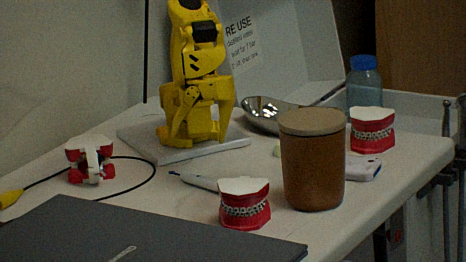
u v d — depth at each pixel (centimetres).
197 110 207.7
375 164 199.1
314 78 280.0
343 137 185.8
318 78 279.5
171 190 198.6
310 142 183.3
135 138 217.0
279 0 271.6
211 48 191.7
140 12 239.7
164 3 246.2
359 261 238.9
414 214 233.3
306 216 186.8
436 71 301.2
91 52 228.5
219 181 185.1
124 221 184.2
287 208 189.8
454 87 311.6
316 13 274.4
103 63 232.0
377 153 207.7
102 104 233.4
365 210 187.8
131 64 239.5
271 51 268.3
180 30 190.5
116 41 234.5
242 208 181.7
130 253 174.3
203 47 206.3
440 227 245.6
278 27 270.9
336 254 179.0
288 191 188.6
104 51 231.7
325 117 187.0
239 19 258.5
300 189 186.6
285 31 273.2
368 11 325.4
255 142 215.9
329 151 184.3
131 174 205.7
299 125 184.5
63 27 220.7
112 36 233.2
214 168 206.1
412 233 233.7
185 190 198.3
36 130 218.2
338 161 185.9
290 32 275.0
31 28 213.5
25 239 180.2
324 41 275.7
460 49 311.3
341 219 185.2
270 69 267.8
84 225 183.6
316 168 184.7
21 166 216.1
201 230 180.1
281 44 271.7
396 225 204.9
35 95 216.7
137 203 194.7
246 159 209.0
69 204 190.8
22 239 180.3
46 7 216.1
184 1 202.8
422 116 269.1
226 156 210.7
